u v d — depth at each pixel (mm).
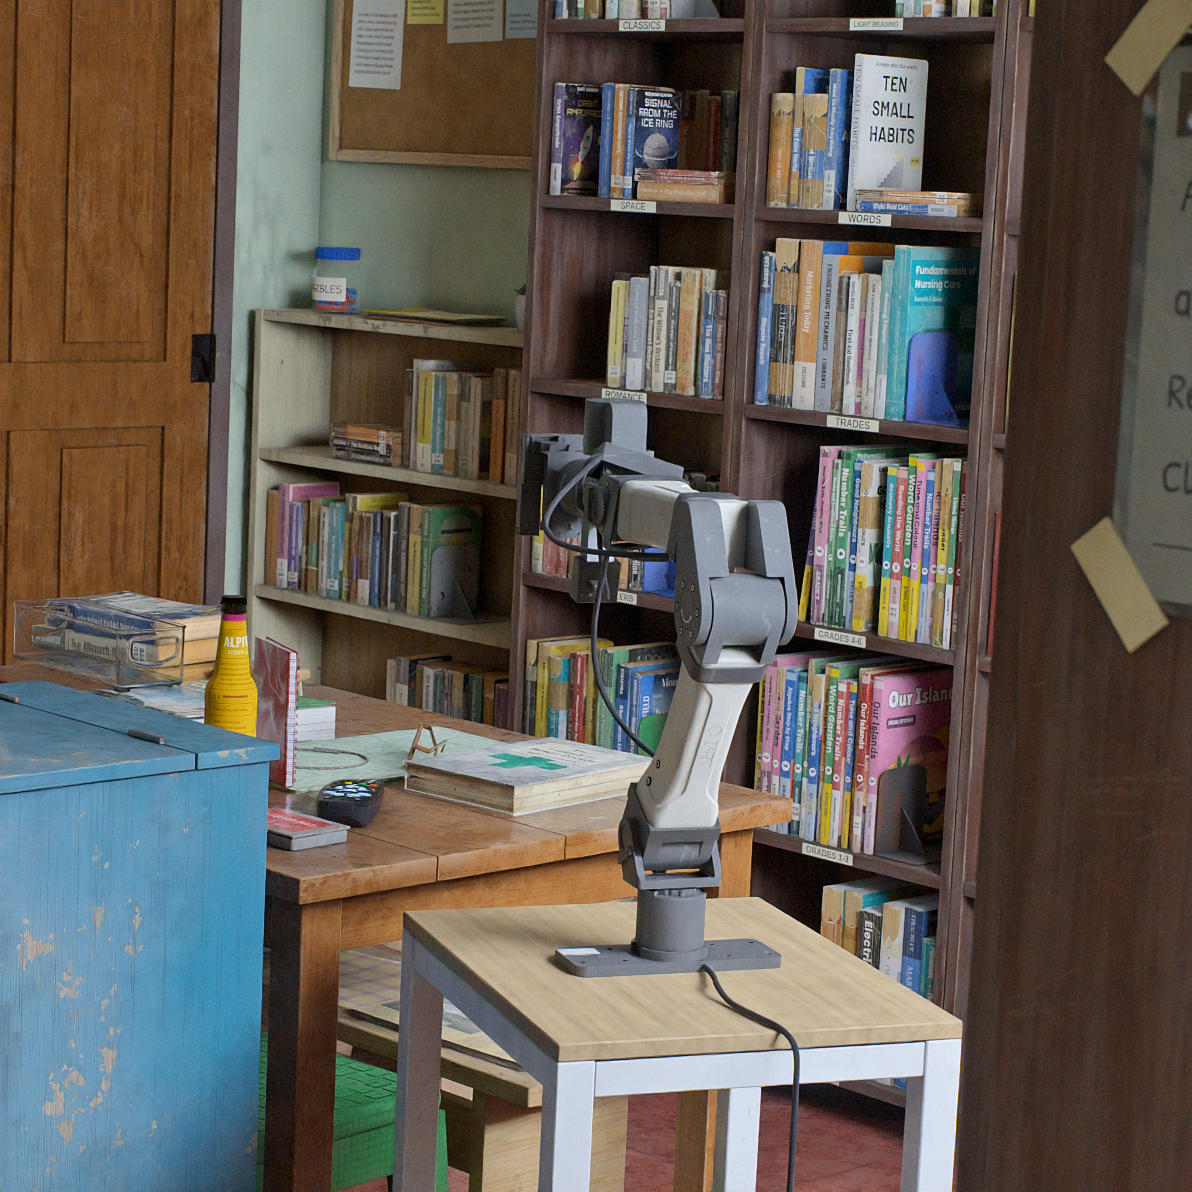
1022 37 4189
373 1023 3492
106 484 5495
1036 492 1375
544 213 4912
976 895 1418
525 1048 2551
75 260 5383
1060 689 1373
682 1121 3391
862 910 4511
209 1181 2833
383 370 5643
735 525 2612
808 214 4482
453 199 5480
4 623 5383
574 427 5024
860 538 4476
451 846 3029
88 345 5435
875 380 4429
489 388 5235
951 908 4368
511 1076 3312
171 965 2768
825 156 4470
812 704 4555
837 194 4470
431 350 5541
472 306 5462
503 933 2820
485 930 2828
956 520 4330
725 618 2553
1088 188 1344
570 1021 2537
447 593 5381
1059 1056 1387
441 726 3679
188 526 5632
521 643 5005
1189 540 1314
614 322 4813
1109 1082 1367
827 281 4488
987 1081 1421
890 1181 4343
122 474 5516
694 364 4702
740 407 4604
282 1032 2944
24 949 2651
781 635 2584
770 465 4659
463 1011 2714
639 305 4765
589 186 4935
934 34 4376
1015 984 1403
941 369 4434
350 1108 3206
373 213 5644
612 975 2685
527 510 2961
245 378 5688
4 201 5273
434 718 3730
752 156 4553
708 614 2547
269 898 2965
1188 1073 1336
